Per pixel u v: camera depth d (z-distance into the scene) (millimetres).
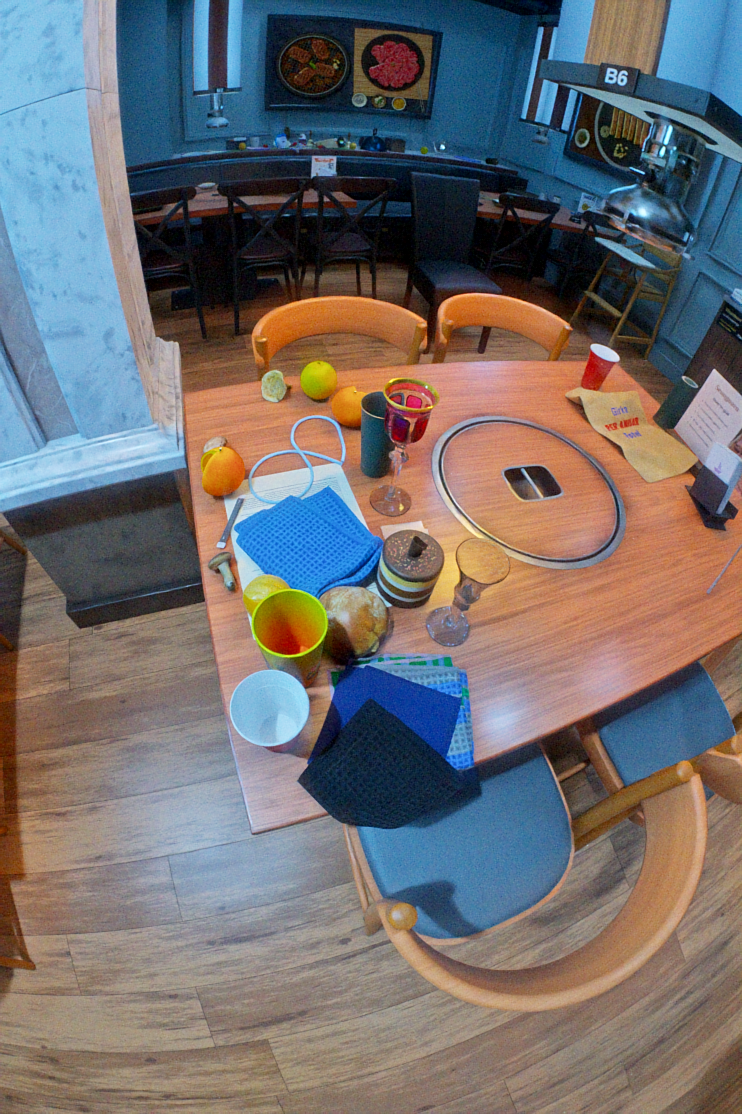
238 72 1461
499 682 581
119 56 1706
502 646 612
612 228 2322
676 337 2548
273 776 494
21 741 1115
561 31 255
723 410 795
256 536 664
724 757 510
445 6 2047
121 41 1595
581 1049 719
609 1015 775
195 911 932
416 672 567
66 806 1035
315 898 984
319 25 2104
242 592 631
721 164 1572
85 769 1103
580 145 2495
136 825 1039
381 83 2700
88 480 887
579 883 1017
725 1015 687
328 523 692
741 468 705
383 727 509
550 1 1720
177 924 906
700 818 439
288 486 751
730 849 1038
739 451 1437
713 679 1400
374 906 519
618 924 428
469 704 557
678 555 741
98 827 1019
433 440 850
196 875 986
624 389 1072
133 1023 724
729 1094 452
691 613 668
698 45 140
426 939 623
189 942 883
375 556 634
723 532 793
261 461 776
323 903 978
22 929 810
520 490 847
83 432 858
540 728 547
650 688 885
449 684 561
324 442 822
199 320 2319
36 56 263
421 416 571
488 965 893
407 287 2480
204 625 1399
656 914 392
